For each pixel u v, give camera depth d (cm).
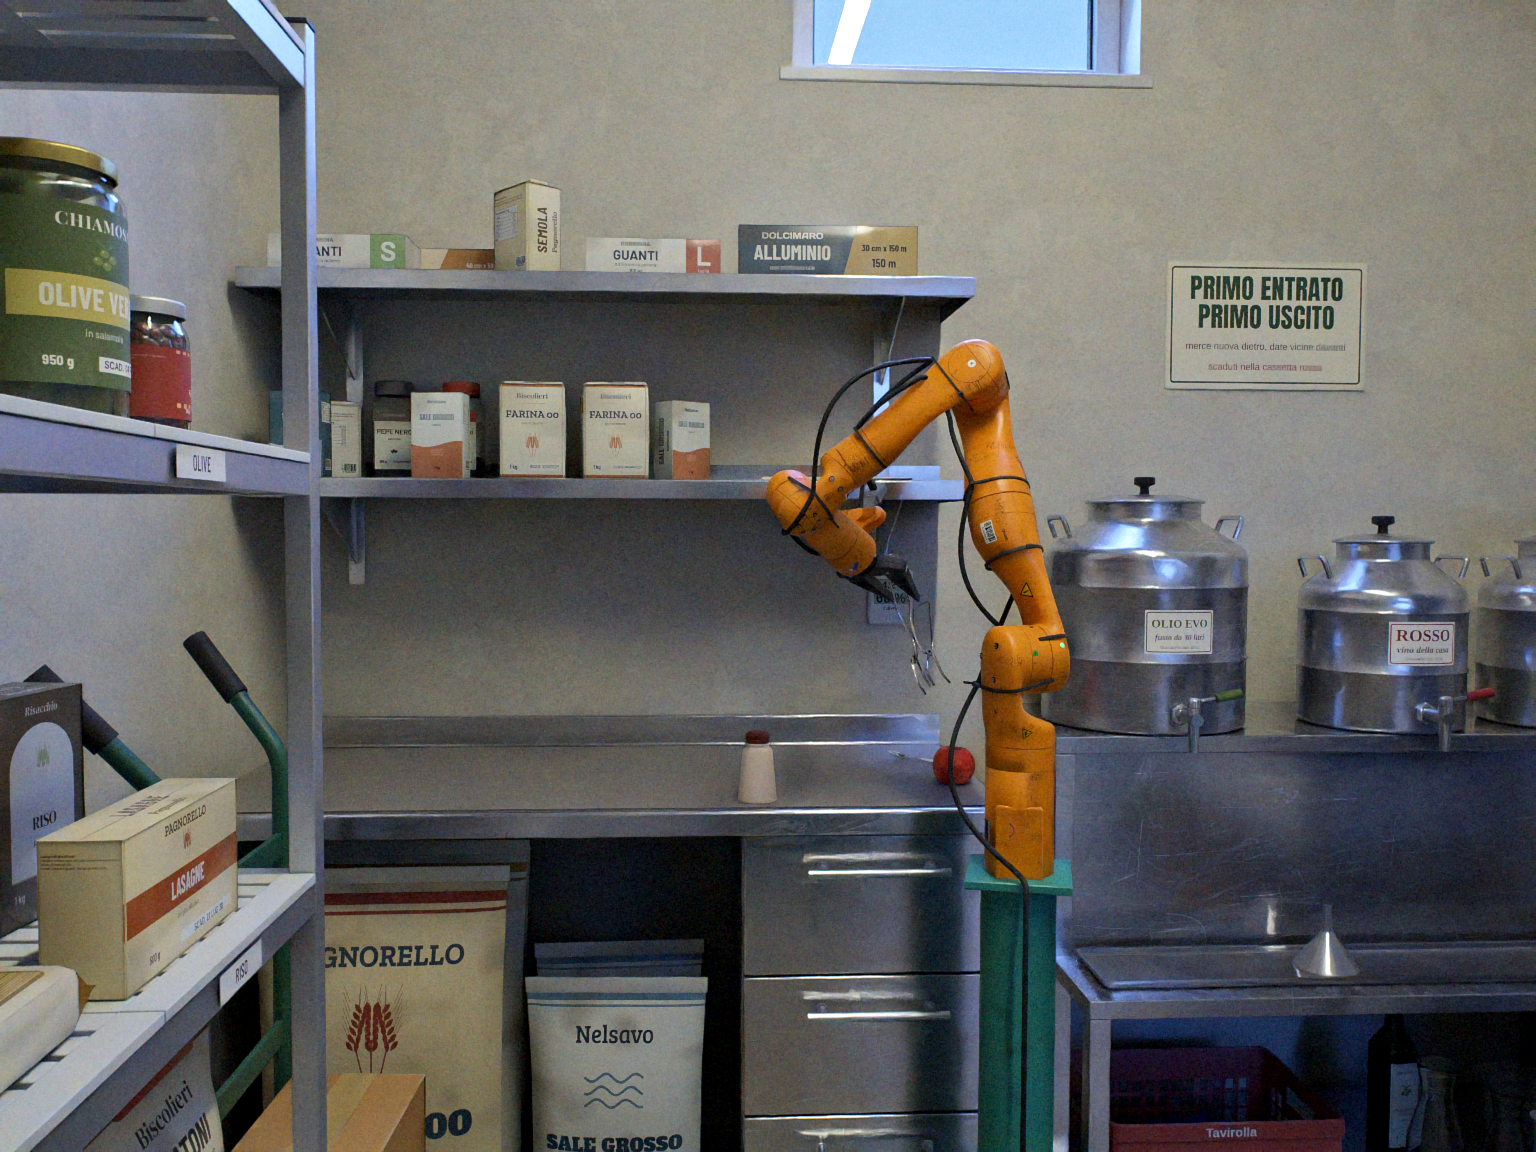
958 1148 195.7
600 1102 202.4
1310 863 215.4
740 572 247.7
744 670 248.6
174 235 190.6
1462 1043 260.6
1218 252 250.3
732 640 248.2
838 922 193.1
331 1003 191.0
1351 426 253.5
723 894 250.3
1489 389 254.8
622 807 190.4
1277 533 253.6
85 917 81.2
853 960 193.5
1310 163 250.6
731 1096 244.6
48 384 75.3
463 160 241.2
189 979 85.5
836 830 190.2
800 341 246.4
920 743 247.9
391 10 239.2
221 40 105.9
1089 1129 192.5
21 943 93.7
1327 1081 259.3
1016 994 162.0
